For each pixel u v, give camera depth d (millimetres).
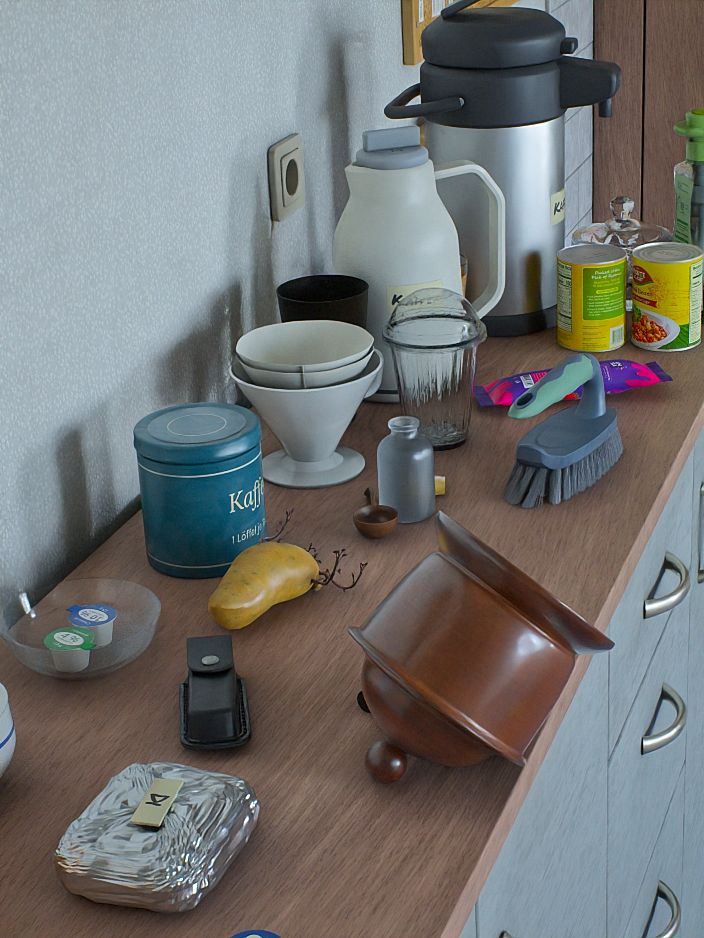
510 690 1171
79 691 1369
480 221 2022
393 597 1212
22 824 1209
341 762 1260
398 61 2310
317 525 1624
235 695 1308
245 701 1320
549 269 2064
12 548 1503
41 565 1552
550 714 1307
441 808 1203
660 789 1857
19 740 1308
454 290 1875
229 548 1527
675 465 1718
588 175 3354
